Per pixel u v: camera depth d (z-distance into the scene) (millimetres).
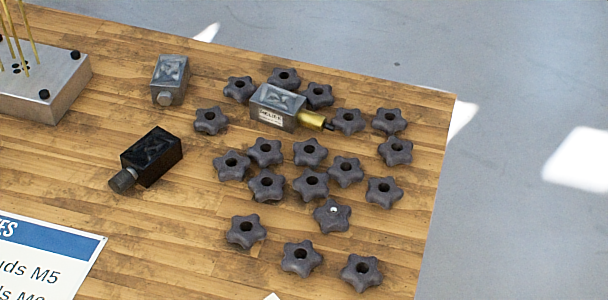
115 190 1020
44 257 954
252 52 1255
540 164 2286
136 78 1199
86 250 964
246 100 1173
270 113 1114
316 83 1172
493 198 2185
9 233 978
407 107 1176
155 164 1030
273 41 2650
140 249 970
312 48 2631
